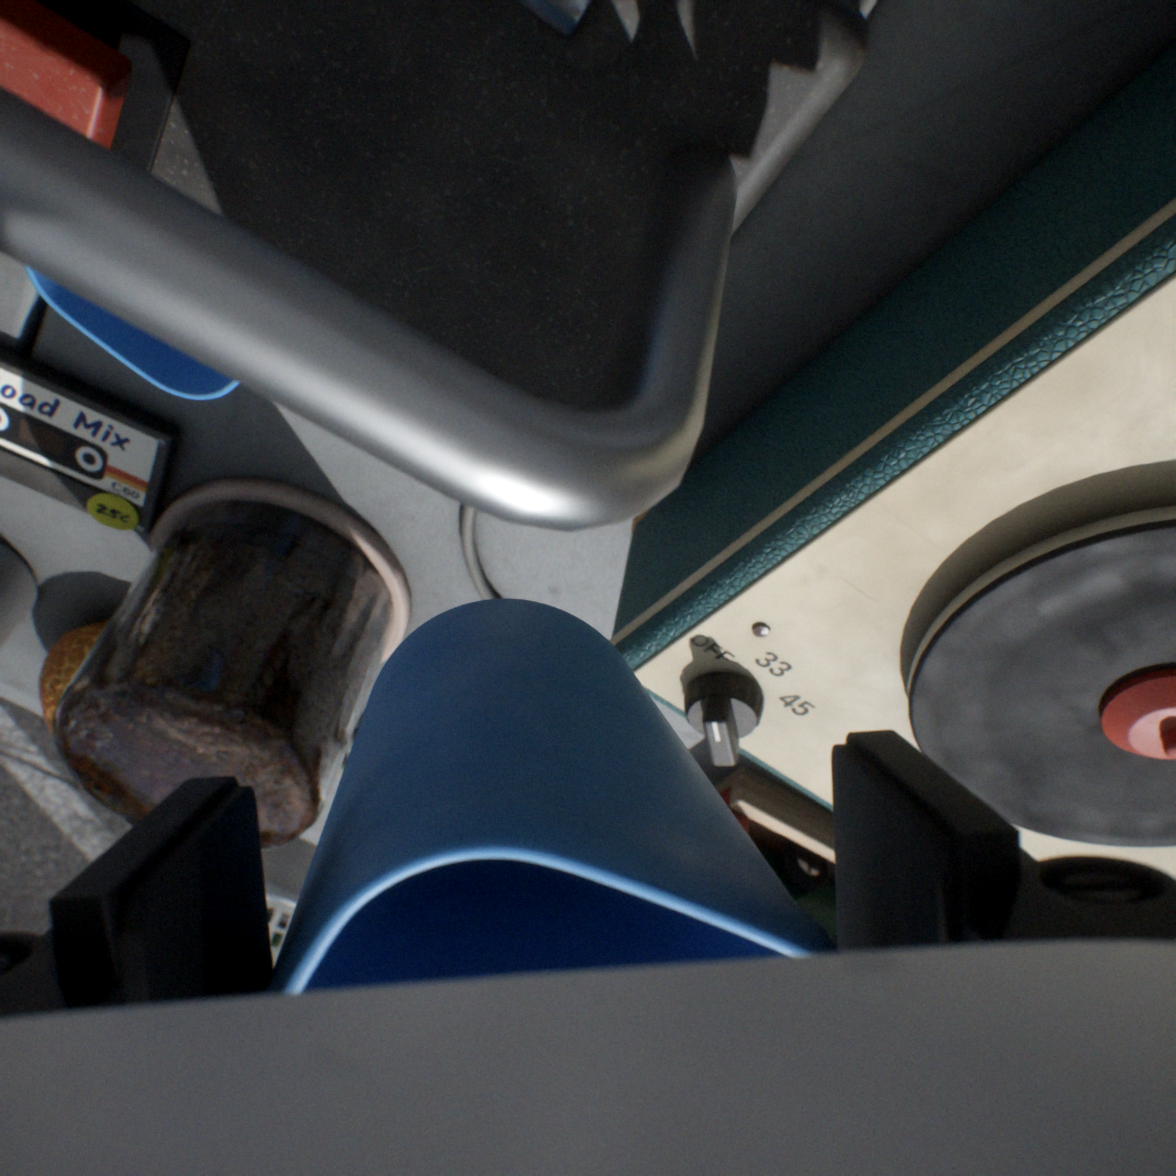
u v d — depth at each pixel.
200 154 0.164
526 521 0.102
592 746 0.137
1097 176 0.287
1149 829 0.373
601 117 0.151
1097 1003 0.056
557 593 0.492
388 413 0.094
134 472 0.466
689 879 0.111
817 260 0.363
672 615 0.362
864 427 0.318
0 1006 0.081
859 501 0.313
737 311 0.380
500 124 0.154
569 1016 0.058
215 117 0.160
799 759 0.397
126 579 0.533
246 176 0.166
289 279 0.091
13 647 0.587
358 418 0.094
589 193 0.159
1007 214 0.316
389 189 0.163
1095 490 0.296
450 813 0.109
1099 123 0.301
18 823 2.294
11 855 2.402
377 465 0.456
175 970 0.104
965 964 0.063
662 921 0.172
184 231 0.088
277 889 1.761
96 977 0.095
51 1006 0.080
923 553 0.321
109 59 0.146
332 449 0.454
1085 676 0.327
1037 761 0.357
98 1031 0.062
